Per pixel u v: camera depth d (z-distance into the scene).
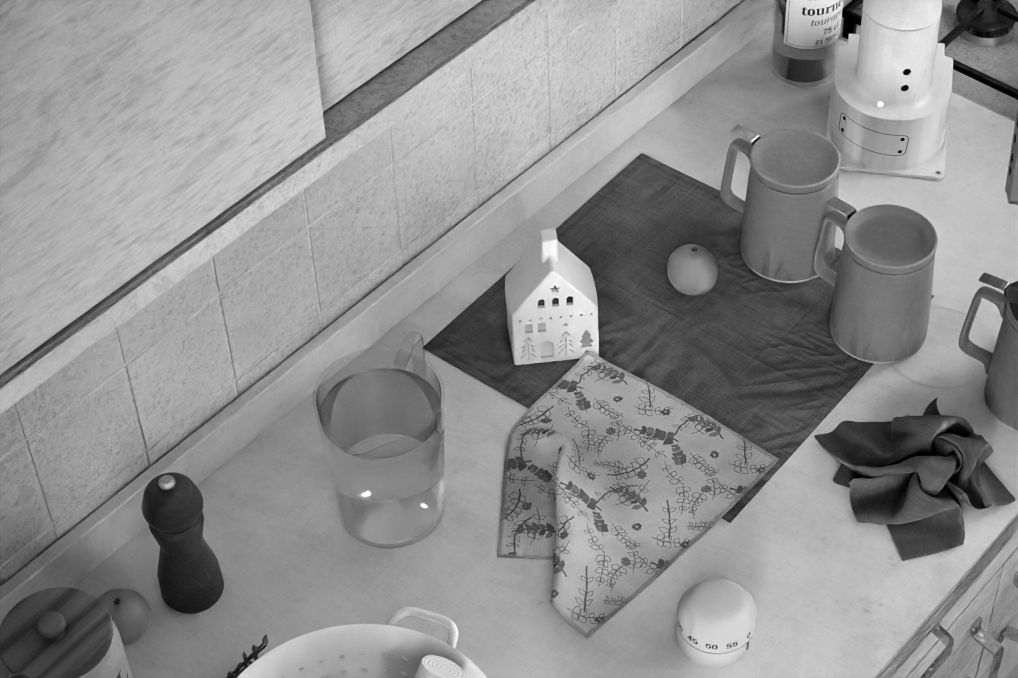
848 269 1.855
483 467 1.836
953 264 2.000
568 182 2.094
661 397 1.885
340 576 1.755
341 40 1.291
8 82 1.052
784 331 1.941
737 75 2.220
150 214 1.194
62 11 1.058
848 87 2.081
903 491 1.795
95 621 1.590
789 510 1.789
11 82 1.054
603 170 2.116
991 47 2.292
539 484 1.819
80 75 1.092
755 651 1.684
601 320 1.960
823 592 1.724
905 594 1.719
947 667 1.968
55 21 1.058
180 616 1.729
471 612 1.723
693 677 1.668
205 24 1.152
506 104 1.963
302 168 1.283
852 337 1.896
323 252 1.842
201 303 1.736
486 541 1.776
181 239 1.228
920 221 1.863
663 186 2.093
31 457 1.655
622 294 1.984
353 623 1.719
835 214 1.894
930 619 1.706
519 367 1.920
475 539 1.778
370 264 1.911
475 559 1.763
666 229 2.047
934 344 1.924
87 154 1.127
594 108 2.097
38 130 1.087
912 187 2.082
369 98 1.323
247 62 1.197
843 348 1.914
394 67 1.345
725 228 2.045
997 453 1.826
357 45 1.306
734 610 1.645
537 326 1.886
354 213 1.851
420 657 1.585
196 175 1.210
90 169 1.134
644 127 2.162
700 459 1.831
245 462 1.850
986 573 1.910
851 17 2.278
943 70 2.097
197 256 1.241
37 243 1.129
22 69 1.056
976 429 1.847
